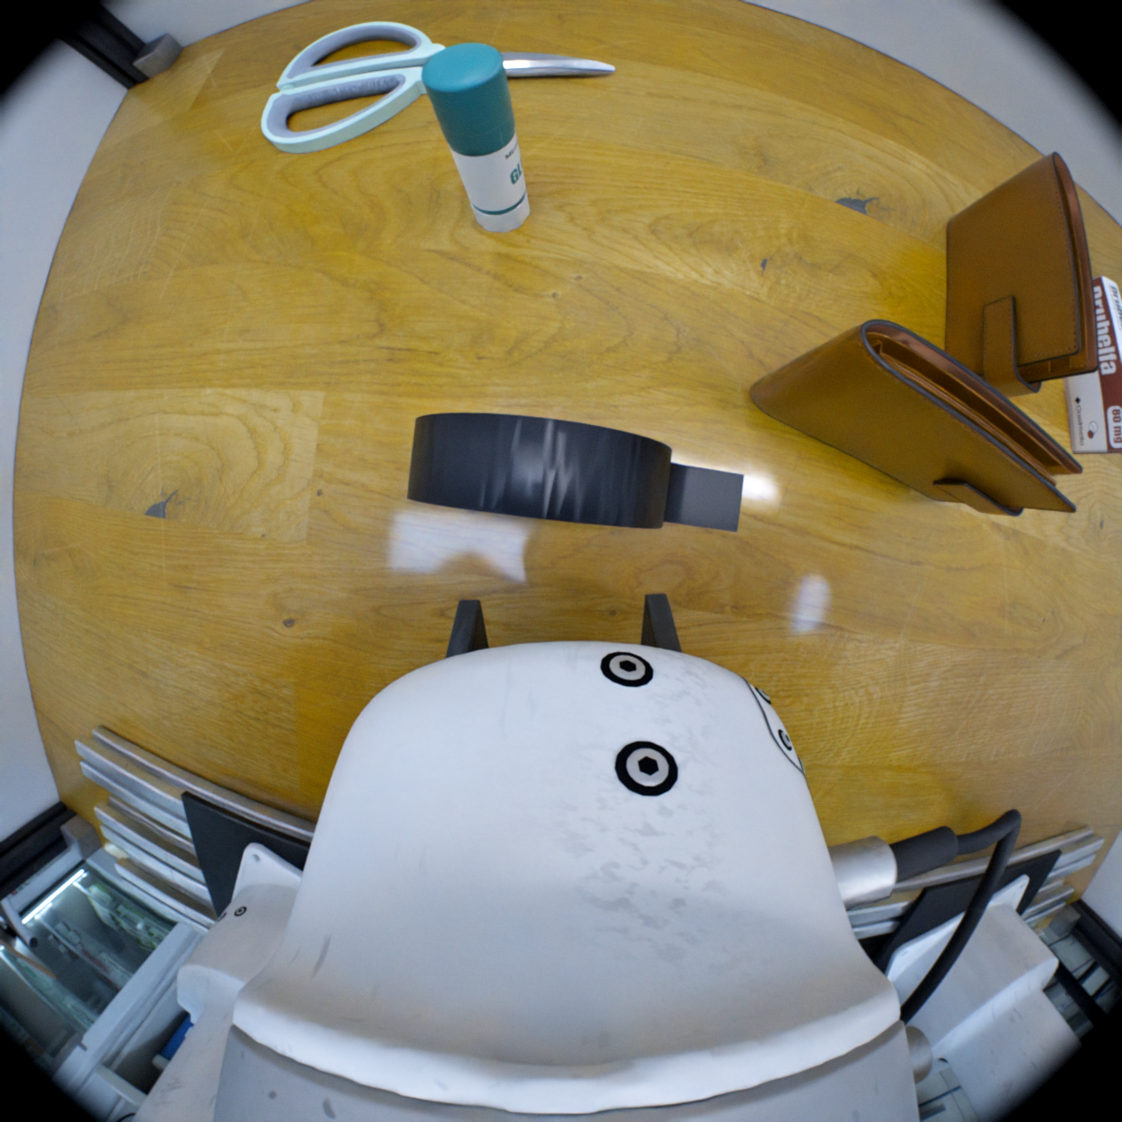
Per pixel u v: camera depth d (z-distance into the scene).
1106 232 0.144
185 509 0.212
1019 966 0.125
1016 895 0.184
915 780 0.215
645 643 0.097
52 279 0.194
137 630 0.225
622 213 0.182
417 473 0.136
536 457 0.118
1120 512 0.181
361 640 0.216
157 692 0.230
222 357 0.200
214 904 0.213
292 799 0.234
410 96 0.169
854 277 0.179
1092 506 0.183
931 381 0.114
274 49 0.165
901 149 0.161
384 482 0.205
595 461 0.121
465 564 0.208
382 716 0.062
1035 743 0.208
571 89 0.171
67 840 0.237
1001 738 0.209
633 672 0.060
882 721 0.210
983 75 0.113
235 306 0.195
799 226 0.177
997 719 0.207
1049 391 0.176
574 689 0.057
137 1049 0.474
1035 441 0.104
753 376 0.191
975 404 0.110
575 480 0.120
